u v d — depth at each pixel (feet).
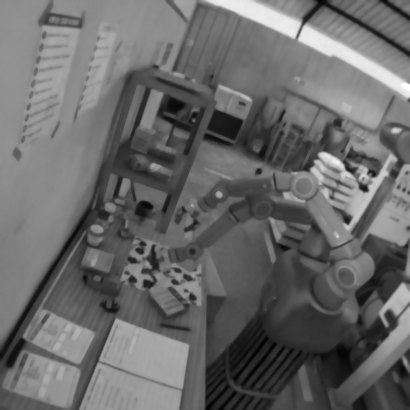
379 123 25.848
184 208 4.263
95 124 4.100
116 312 3.987
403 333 6.189
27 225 2.831
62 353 3.190
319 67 24.162
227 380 4.780
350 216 19.764
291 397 7.169
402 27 18.764
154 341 3.765
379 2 17.661
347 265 3.344
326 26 22.797
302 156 25.869
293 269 4.167
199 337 4.136
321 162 19.611
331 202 19.577
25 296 3.390
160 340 3.811
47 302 3.679
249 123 26.515
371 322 9.226
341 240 3.416
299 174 3.593
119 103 5.112
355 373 7.122
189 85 5.201
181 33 10.443
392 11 17.772
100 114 4.161
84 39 2.539
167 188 5.721
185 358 3.708
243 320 9.048
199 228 12.575
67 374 3.008
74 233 5.168
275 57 24.036
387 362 6.461
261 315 4.442
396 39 20.306
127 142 6.856
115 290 4.167
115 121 5.355
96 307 3.929
